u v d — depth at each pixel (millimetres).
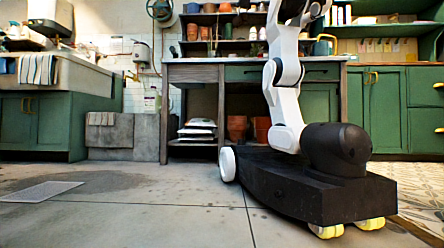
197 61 1248
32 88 1265
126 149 1386
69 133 1277
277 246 450
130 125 1361
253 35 1717
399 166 1277
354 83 1424
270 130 782
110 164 1270
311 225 479
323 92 1245
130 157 1382
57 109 1291
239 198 728
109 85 1723
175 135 1762
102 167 1188
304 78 1233
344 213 454
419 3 1592
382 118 1403
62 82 1255
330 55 1304
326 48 1227
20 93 1304
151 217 581
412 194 782
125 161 1366
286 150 674
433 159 1430
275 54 836
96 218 572
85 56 1966
